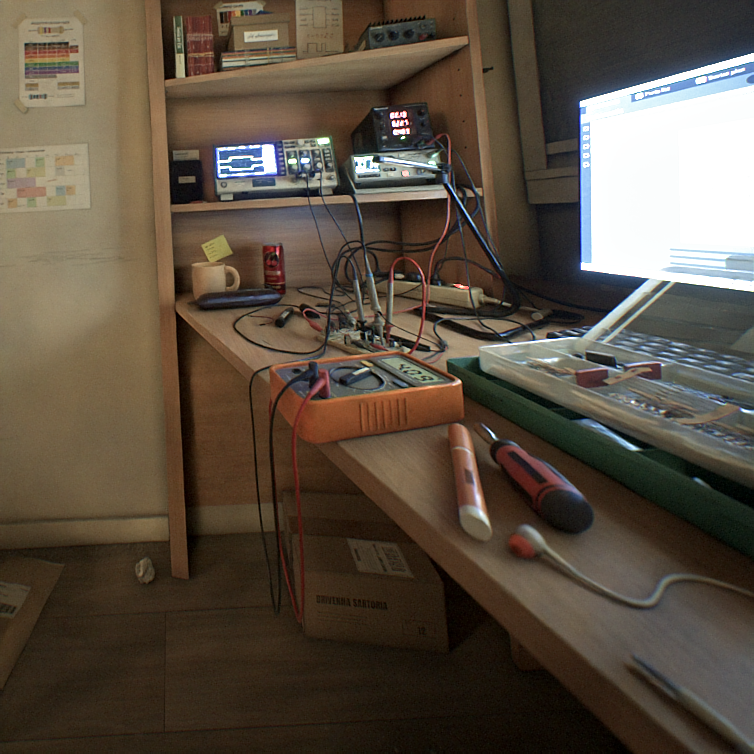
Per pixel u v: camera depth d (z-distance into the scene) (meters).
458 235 0.824
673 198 0.484
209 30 0.930
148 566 0.886
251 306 0.820
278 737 0.609
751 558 0.211
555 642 0.179
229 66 0.909
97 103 1.063
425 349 0.497
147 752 0.599
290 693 0.664
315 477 0.992
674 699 0.154
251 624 0.778
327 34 1.054
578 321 0.609
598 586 0.198
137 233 1.044
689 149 0.472
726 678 0.160
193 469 0.992
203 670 0.704
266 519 1.005
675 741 0.143
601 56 0.847
